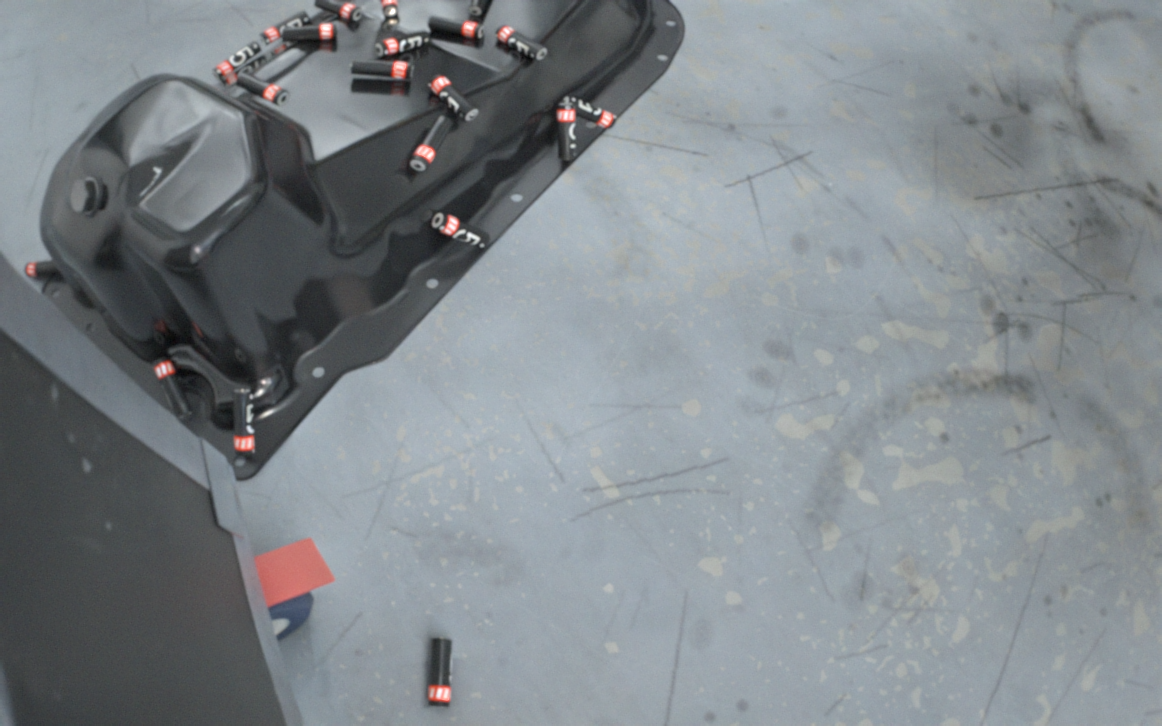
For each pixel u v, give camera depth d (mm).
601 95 725
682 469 582
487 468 576
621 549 556
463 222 621
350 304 604
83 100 717
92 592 218
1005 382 623
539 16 688
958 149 728
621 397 603
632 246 658
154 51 747
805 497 577
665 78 741
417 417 589
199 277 459
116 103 506
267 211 474
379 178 577
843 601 545
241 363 549
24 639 166
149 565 273
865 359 625
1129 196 725
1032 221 697
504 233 656
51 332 243
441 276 637
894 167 711
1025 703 511
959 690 517
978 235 685
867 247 670
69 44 757
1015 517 574
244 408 548
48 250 538
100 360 285
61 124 703
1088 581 552
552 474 576
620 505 569
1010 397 617
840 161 709
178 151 468
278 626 490
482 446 583
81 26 771
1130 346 646
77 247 477
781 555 558
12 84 732
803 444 594
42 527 200
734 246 663
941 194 701
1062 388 623
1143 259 690
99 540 237
